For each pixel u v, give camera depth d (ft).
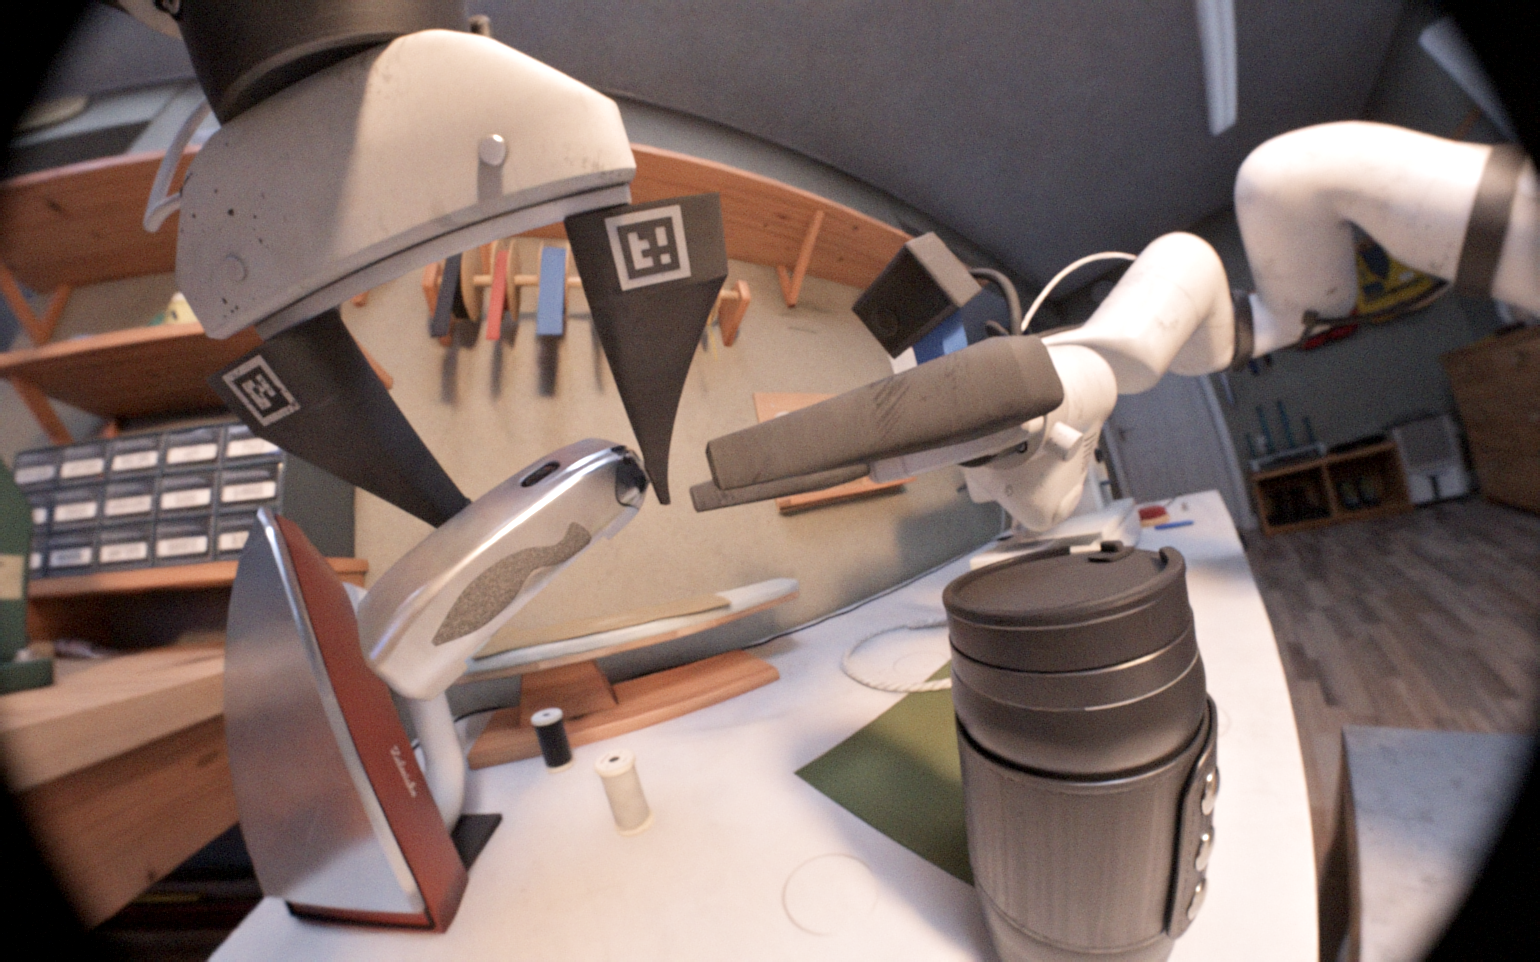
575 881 0.423
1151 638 0.175
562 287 1.475
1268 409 4.454
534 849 0.495
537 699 1.045
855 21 2.287
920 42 2.488
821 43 2.515
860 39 2.479
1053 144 3.722
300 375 0.185
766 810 0.613
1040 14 1.980
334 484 1.051
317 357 0.196
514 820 0.580
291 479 0.797
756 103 3.154
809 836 0.516
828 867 0.433
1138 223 5.333
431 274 1.271
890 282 0.600
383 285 1.438
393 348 1.428
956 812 0.481
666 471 0.429
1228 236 4.463
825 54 2.639
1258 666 0.416
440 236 0.201
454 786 0.554
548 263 1.466
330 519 1.002
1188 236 0.595
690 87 2.828
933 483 3.150
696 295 0.289
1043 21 2.047
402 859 0.276
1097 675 0.185
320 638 0.346
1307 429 3.577
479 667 0.893
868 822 0.521
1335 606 1.820
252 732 0.239
